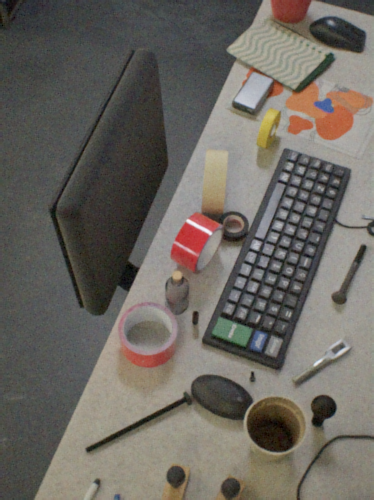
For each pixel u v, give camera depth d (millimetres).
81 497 1187
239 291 1368
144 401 1273
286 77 1639
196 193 1496
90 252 1355
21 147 2512
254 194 1496
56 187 2426
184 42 2770
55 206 1280
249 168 1529
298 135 1573
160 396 1278
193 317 1326
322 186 1480
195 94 2635
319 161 1512
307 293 1369
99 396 1277
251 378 1285
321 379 1293
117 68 2700
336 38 1695
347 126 1587
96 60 2722
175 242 1345
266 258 1395
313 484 1197
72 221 1267
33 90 2646
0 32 2803
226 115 1602
